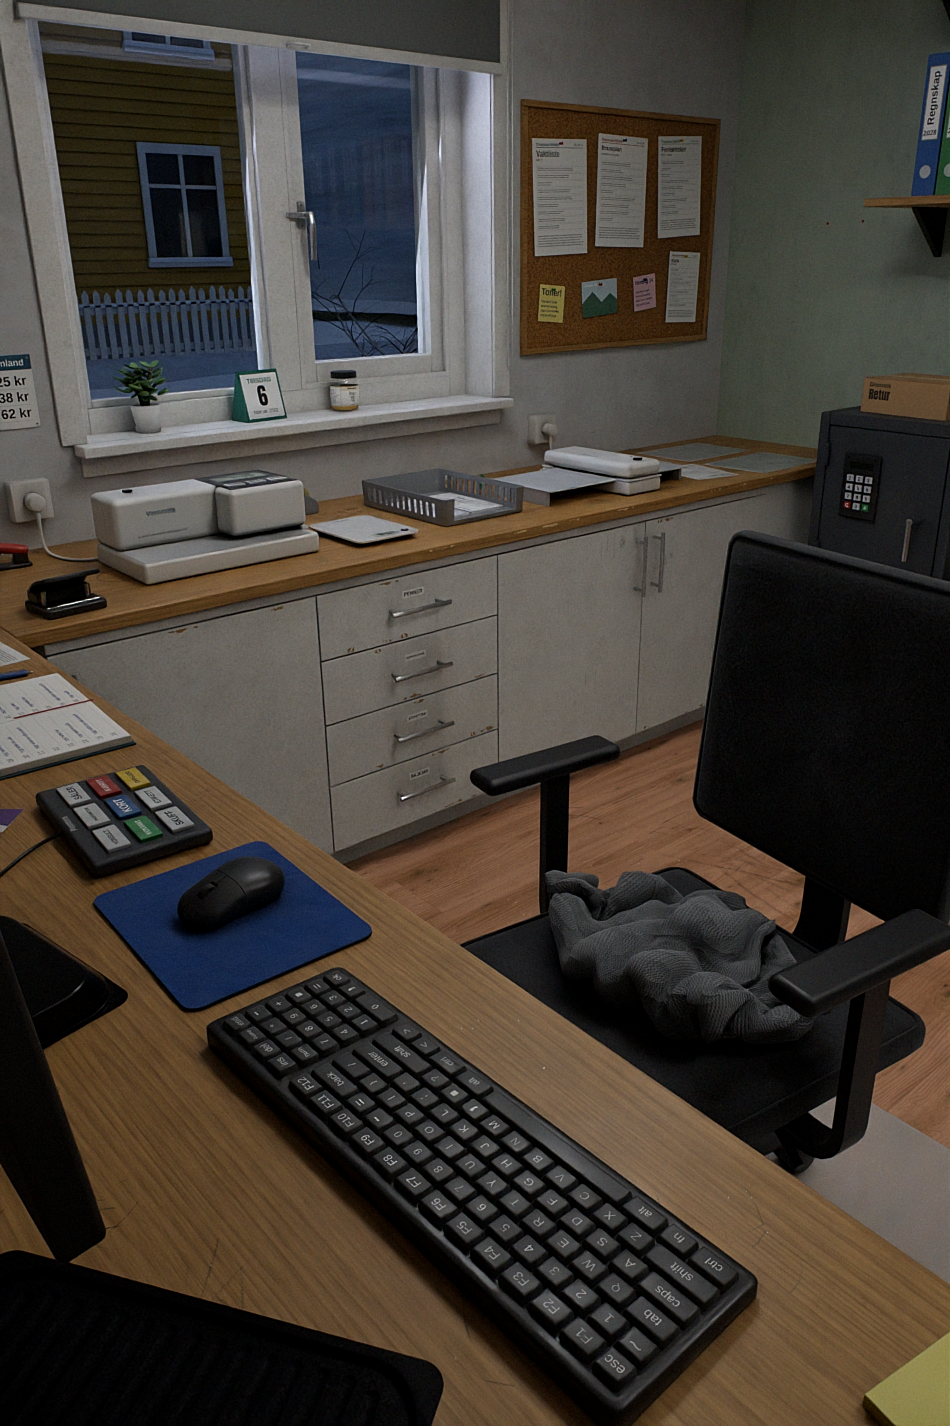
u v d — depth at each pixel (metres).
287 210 2.720
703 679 3.219
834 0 3.149
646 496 2.883
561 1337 0.621
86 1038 0.897
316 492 2.867
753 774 1.515
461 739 2.644
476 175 2.973
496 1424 0.596
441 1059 0.839
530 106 2.940
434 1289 0.675
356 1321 0.655
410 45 2.656
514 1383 0.618
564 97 3.018
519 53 2.884
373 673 2.409
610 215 3.231
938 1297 0.666
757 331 3.620
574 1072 0.853
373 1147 0.750
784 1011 1.255
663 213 3.367
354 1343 0.608
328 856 1.165
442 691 2.558
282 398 2.786
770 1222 0.719
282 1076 0.823
